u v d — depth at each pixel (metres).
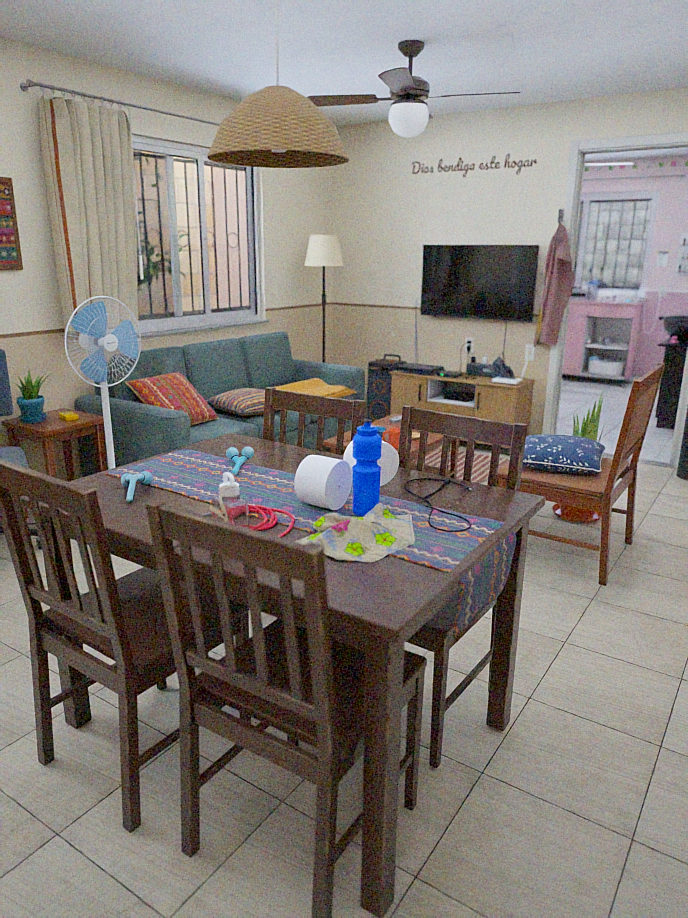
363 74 3.815
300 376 5.046
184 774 1.568
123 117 3.619
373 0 2.689
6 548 3.274
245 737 1.446
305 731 1.390
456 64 3.594
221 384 4.385
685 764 1.927
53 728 2.049
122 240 3.758
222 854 1.627
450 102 4.507
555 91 4.174
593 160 7.249
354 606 1.290
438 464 4.614
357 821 1.498
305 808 1.763
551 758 1.946
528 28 3.008
